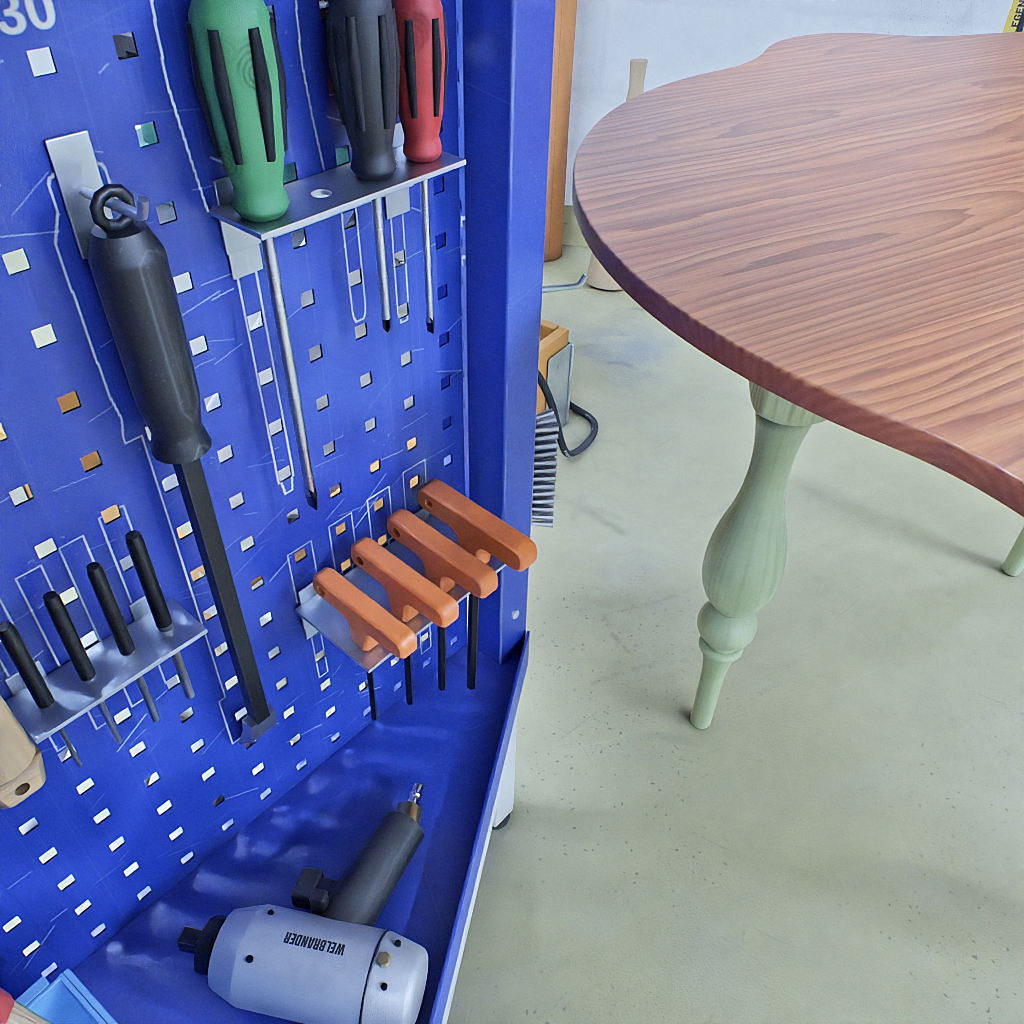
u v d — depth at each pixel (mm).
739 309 571
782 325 557
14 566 463
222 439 532
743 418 1800
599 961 992
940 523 1570
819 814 1136
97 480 478
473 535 664
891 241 656
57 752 545
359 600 605
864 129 848
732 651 1109
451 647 876
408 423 662
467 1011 950
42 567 476
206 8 376
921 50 1078
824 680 1299
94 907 640
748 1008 959
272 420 556
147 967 655
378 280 535
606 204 695
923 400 496
